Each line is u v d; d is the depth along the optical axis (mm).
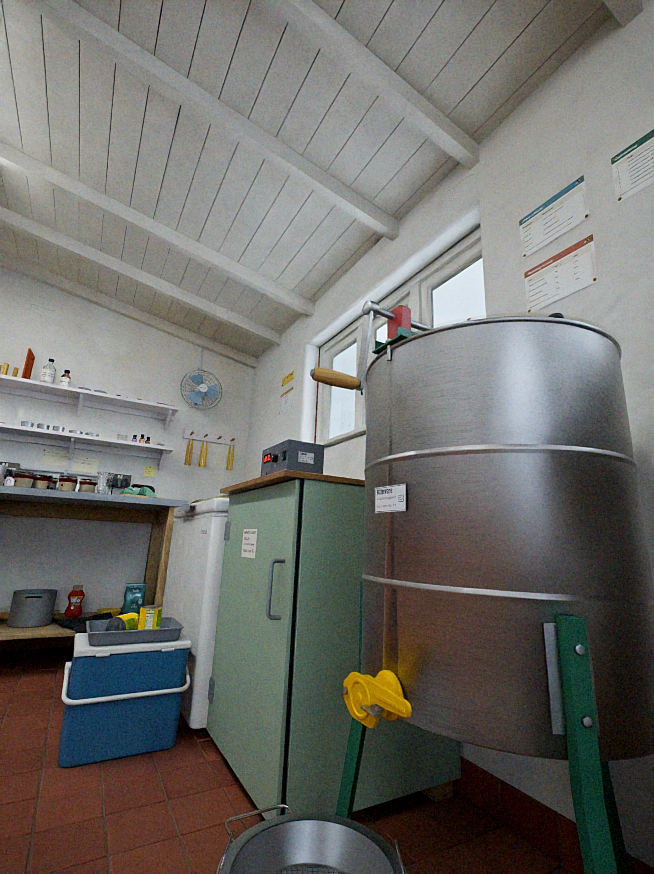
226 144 1809
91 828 1019
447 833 1057
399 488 714
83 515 2744
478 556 609
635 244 1054
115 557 2841
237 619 1360
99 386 3008
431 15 1289
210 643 1553
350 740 864
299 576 1098
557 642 557
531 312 1285
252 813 703
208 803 1134
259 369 3518
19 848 945
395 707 562
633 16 1153
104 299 3091
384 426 784
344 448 2118
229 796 1170
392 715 631
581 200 1202
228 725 1279
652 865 833
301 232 2200
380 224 1962
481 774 1171
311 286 2595
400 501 706
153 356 3240
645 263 1027
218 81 1576
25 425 2640
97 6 1421
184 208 2188
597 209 1157
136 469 3018
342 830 637
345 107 1583
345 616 1139
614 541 610
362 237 2158
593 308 1121
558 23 1255
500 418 648
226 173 1945
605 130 1175
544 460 623
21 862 905
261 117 1674
